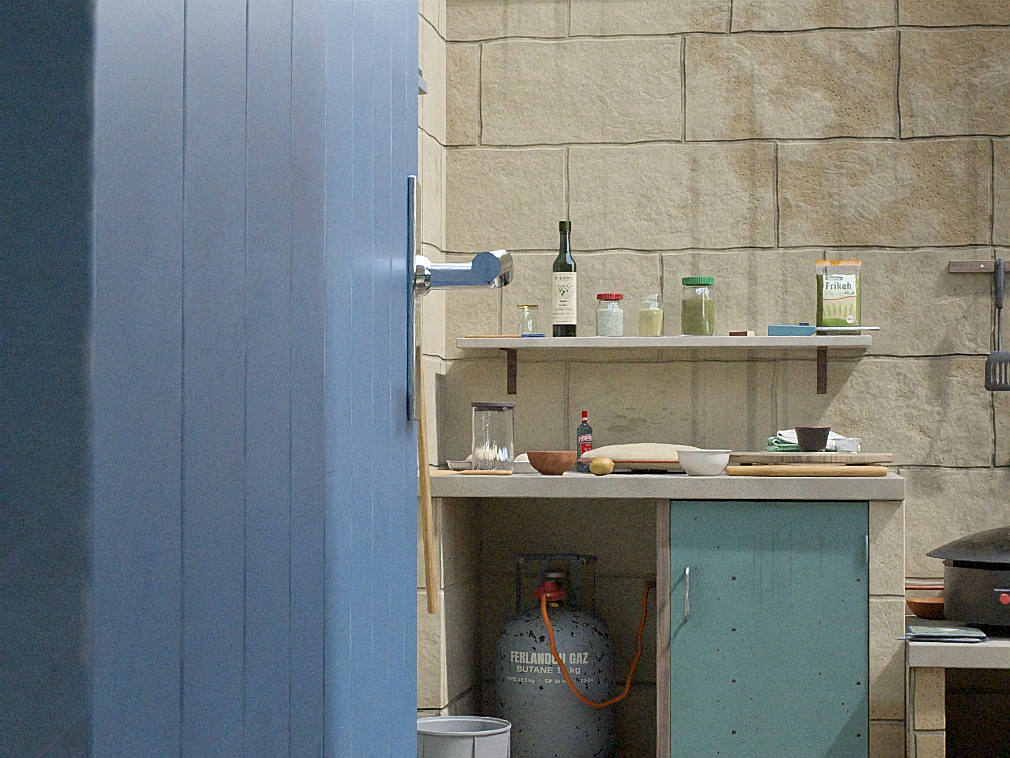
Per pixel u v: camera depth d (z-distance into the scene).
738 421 4.896
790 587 4.327
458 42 5.032
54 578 0.396
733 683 4.341
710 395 4.909
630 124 4.957
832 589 4.312
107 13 0.409
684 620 4.362
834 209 4.871
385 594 1.023
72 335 0.397
